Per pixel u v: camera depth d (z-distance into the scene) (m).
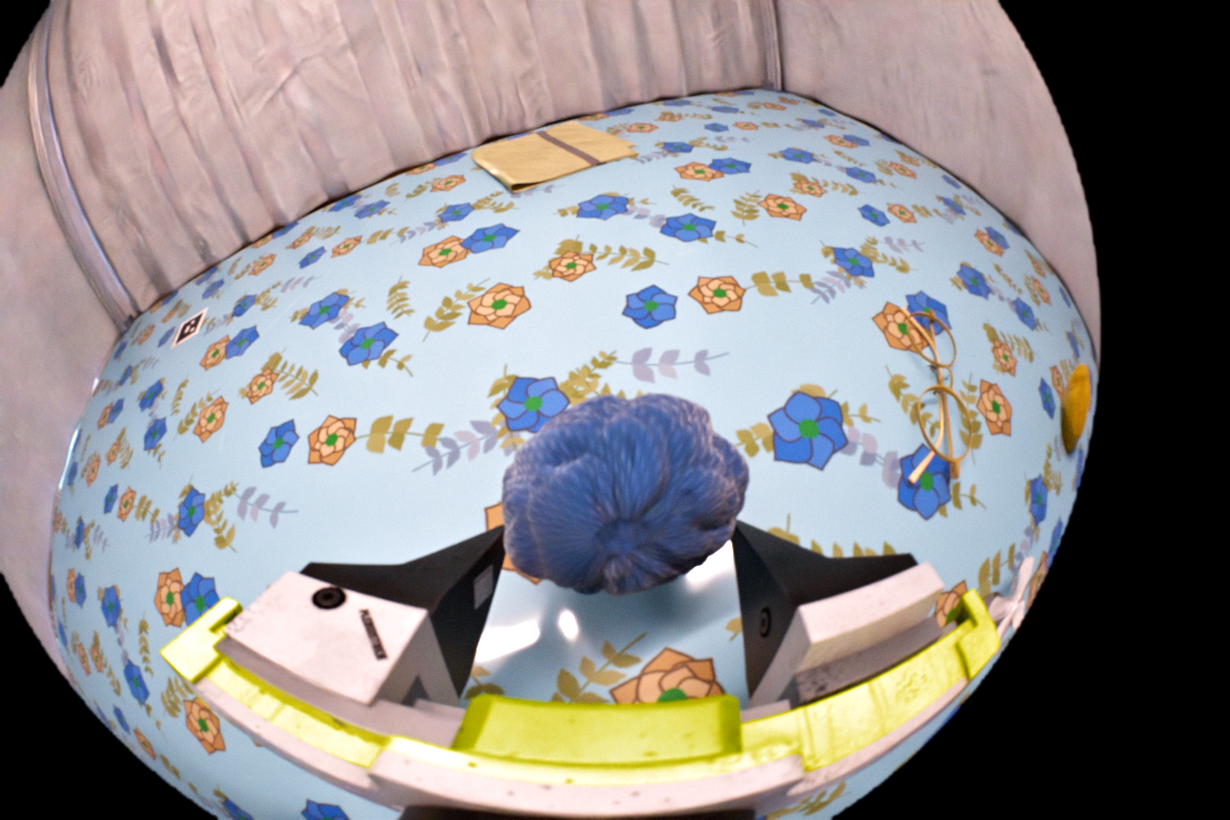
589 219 0.361
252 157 0.484
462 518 0.191
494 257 0.348
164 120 0.386
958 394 0.148
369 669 0.052
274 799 0.058
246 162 0.499
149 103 0.354
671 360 0.233
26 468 0.189
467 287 0.326
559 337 0.266
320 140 0.515
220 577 0.176
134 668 0.103
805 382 0.197
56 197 0.313
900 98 0.359
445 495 0.203
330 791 0.077
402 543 0.186
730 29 0.552
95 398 0.382
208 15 0.319
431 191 0.490
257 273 0.464
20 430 0.196
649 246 0.315
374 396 0.264
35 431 0.231
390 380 0.271
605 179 0.413
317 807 0.064
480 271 0.338
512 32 0.493
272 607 0.064
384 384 0.270
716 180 0.373
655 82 0.603
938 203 0.279
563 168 0.444
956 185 0.297
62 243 0.358
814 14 0.432
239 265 0.508
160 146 0.403
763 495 0.162
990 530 0.082
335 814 0.063
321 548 0.189
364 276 0.379
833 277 0.246
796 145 0.412
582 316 0.275
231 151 0.477
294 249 0.480
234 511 0.213
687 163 0.410
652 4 0.506
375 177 0.577
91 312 0.440
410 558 0.179
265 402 0.283
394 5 0.432
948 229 0.247
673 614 0.136
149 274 0.525
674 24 0.520
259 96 0.441
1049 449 0.068
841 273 0.247
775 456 0.174
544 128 0.582
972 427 0.130
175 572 0.177
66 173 0.326
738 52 0.587
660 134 0.486
